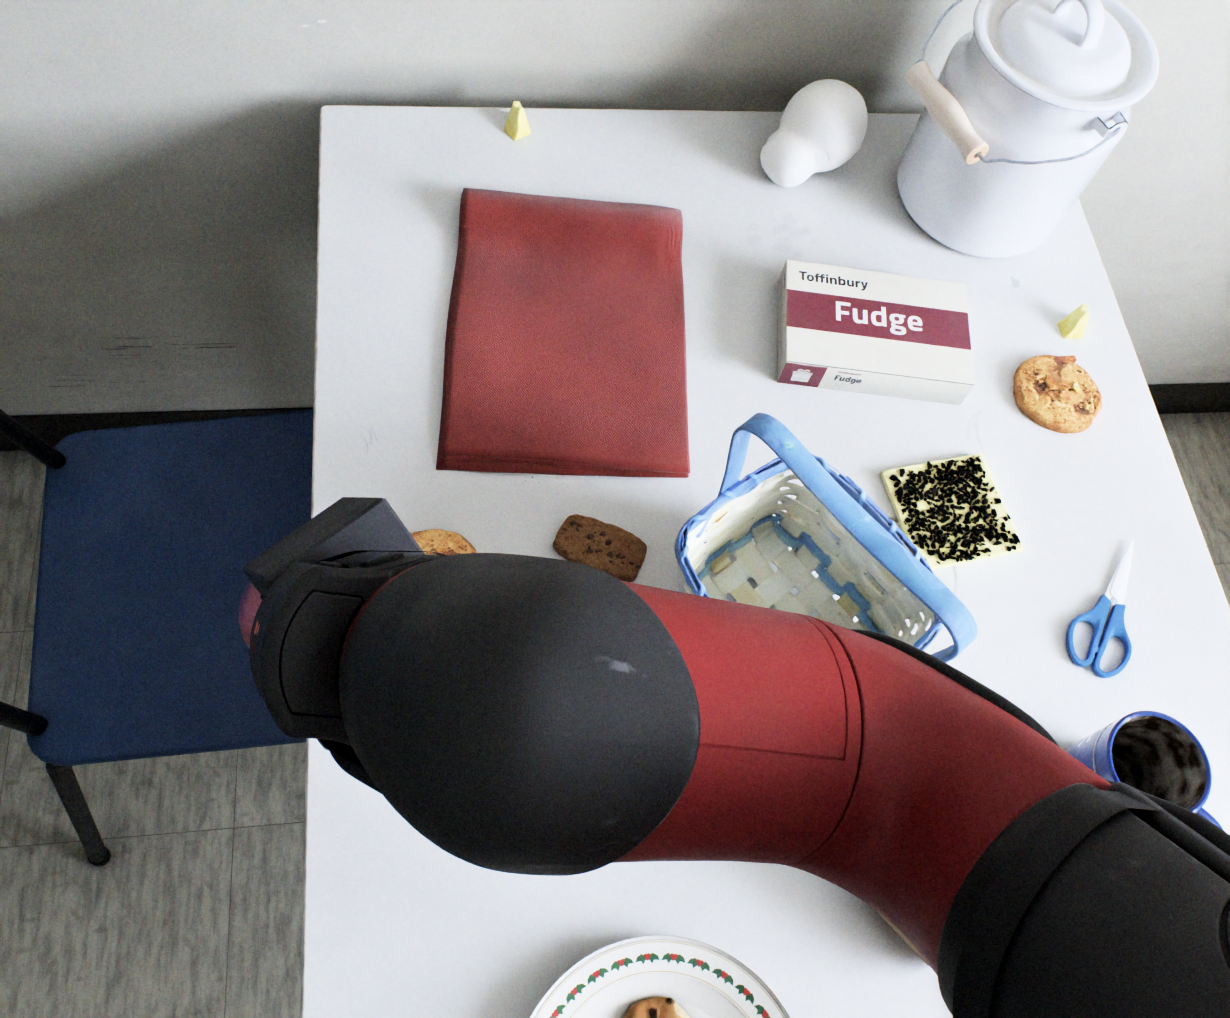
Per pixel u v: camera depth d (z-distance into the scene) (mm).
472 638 293
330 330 980
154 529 1174
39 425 1625
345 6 1034
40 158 1163
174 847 1458
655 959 767
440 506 917
